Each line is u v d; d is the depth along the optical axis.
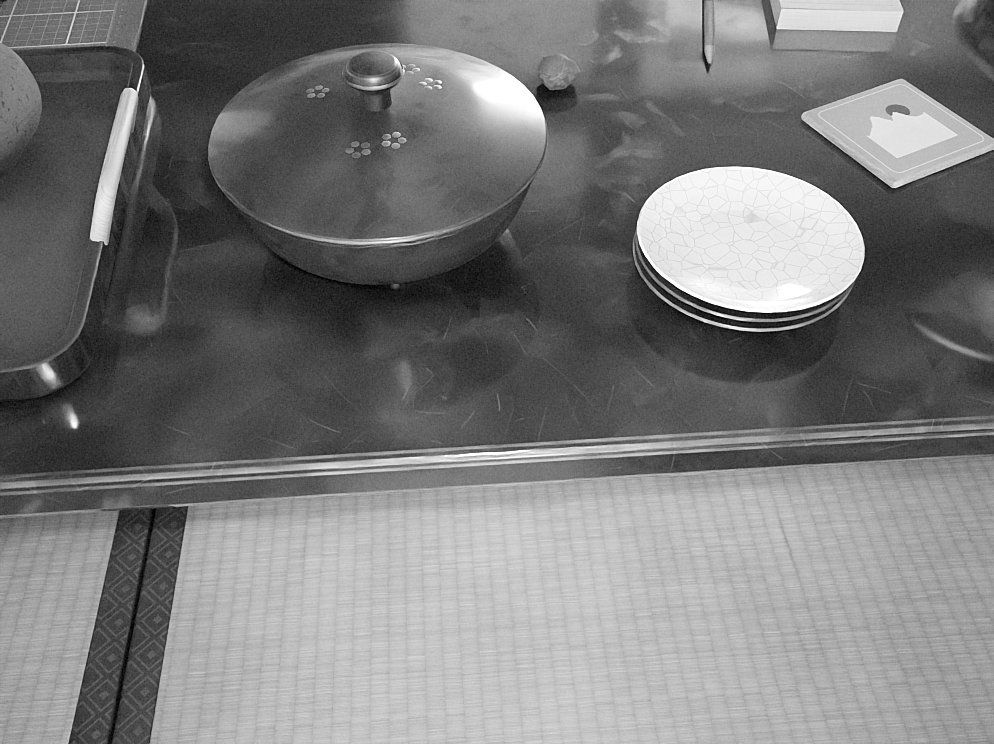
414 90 0.579
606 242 0.625
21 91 0.629
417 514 0.900
